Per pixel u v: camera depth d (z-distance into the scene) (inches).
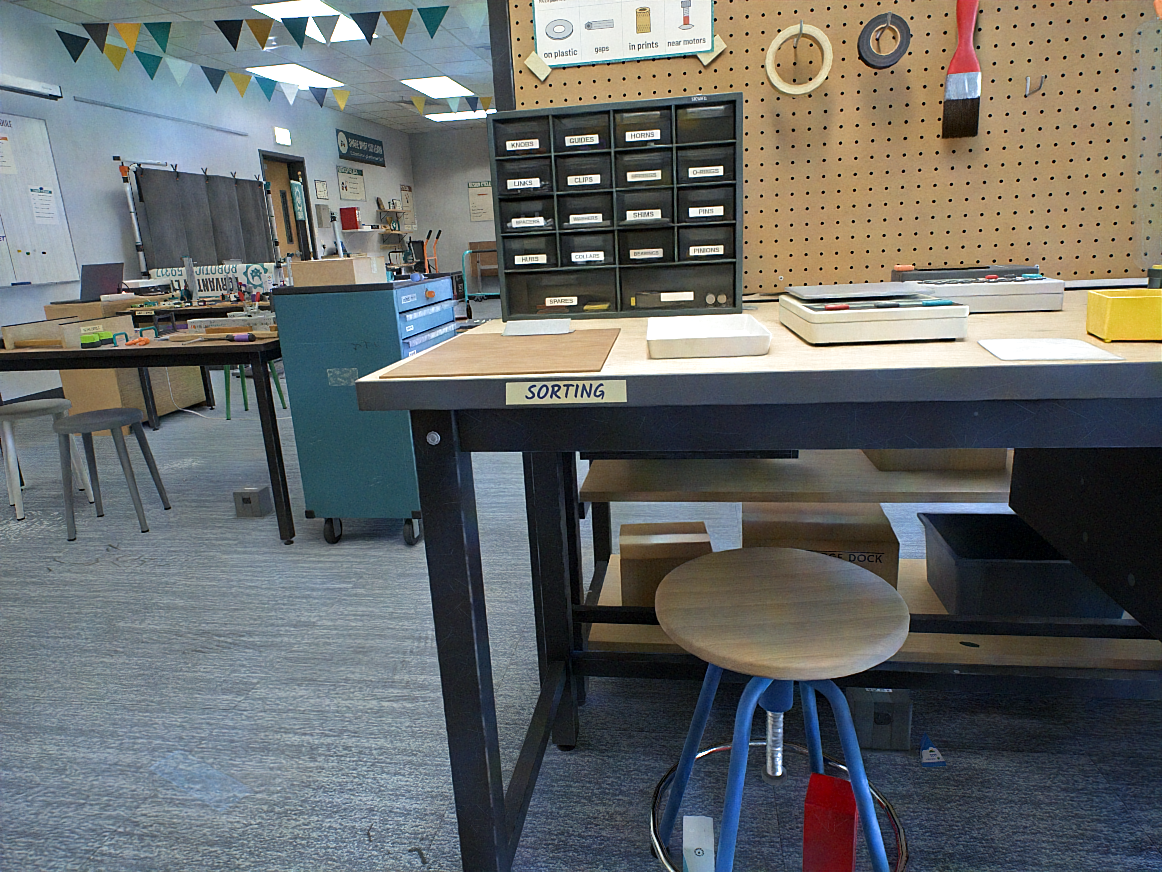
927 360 27.32
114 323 111.97
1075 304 40.86
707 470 65.95
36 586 96.56
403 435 97.15
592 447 30.83
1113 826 49.96
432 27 199.35
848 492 58.91
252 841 52.73
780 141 48.68
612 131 43.39
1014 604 63.50
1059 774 54.82
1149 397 27.07
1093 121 45.71
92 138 241.01
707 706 43.87
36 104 220.70
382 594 89.04
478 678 34.23
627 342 35.93
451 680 34.47
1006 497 57.14
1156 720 59.97
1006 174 47.19
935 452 62.19
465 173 506.78
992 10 44.99
